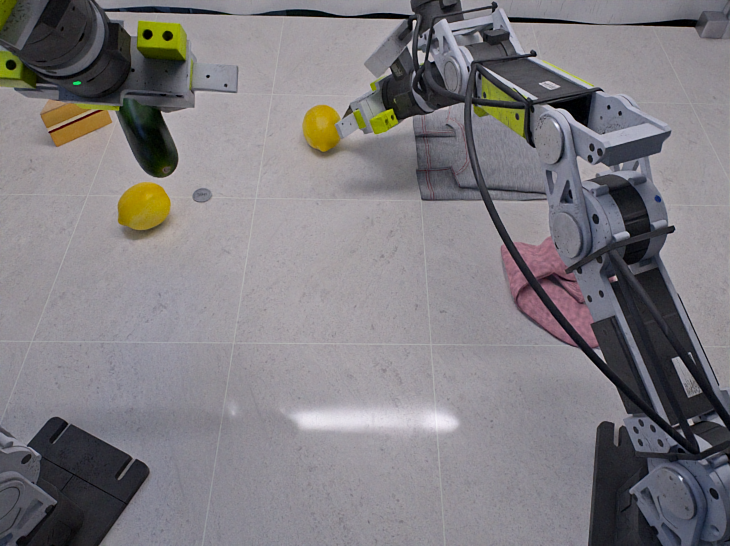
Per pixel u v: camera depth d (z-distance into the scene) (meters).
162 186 0.868
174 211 0.840
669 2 1.146
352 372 0.701
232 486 0.619
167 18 1.125
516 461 0.645
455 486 0.627
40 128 0.932
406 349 0.722
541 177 0.888
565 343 0.735
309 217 0.842
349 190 0.876
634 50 1.115
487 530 0.602
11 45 0.335
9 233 0.807
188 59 0.447
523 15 1.166
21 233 0.807
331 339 0.727
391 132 0.955
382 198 0.869
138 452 0.637
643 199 0.503
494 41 0.641
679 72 1.079
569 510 0.616
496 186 0.873
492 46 0.642
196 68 0.467
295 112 0.976
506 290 0.779
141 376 0.689
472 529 0.602
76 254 0.790
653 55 1.108
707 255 0.826
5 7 0.312
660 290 0.522
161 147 0.494
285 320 0.740
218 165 0.897
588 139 0.478
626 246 0.502
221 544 0.586
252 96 0.997
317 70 1.045
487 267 0.800
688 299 0.781
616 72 1.072
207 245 0.806
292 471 0.630
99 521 0.585
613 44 1.125
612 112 0.527
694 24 1.391
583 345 0.441
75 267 0.777
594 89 0.541
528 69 0.604
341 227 0.833
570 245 0.526
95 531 0.579
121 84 0.442
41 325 0.724
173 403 0.671
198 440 0.647
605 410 0.684
